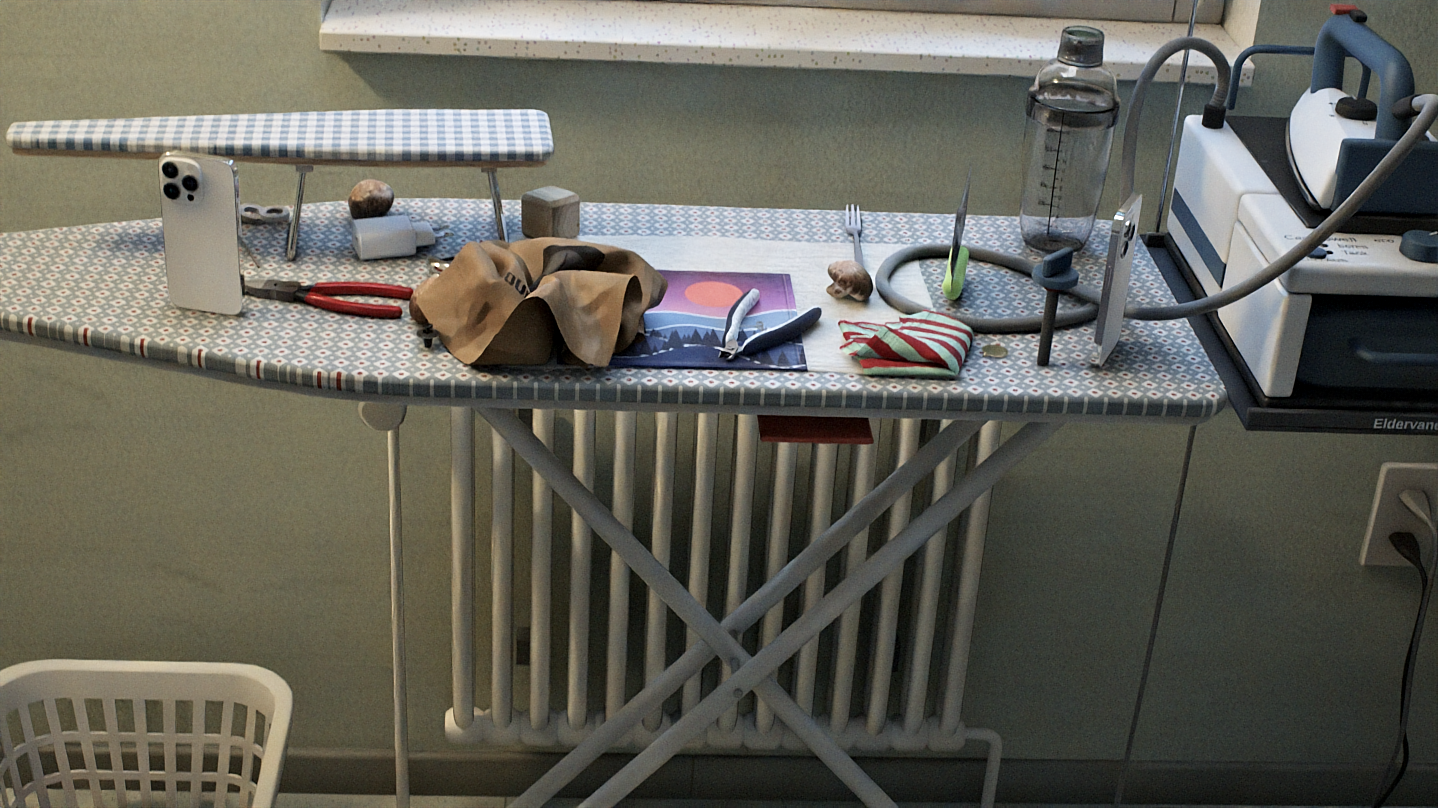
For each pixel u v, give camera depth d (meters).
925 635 2.430
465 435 2.273
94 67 2.149
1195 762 2.664
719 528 2.461
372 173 2.221
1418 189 1.774
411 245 1.917
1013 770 2.646
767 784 2.638
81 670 2.406
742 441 2.293
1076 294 1.902
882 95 2.205
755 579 2.499
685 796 2.641
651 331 1.807
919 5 2.272
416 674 2.544
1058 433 2.419
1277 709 2.633
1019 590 2.525
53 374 2.320
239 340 1.755
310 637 2.510
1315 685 2.618
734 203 2.258
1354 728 2.655
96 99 2.166
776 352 1.784
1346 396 1.787
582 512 2.002
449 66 2.167
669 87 2.189
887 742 2.521
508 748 2.606
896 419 2.344
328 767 2.593
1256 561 2.520
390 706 2.566
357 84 2.172
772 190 2.252
